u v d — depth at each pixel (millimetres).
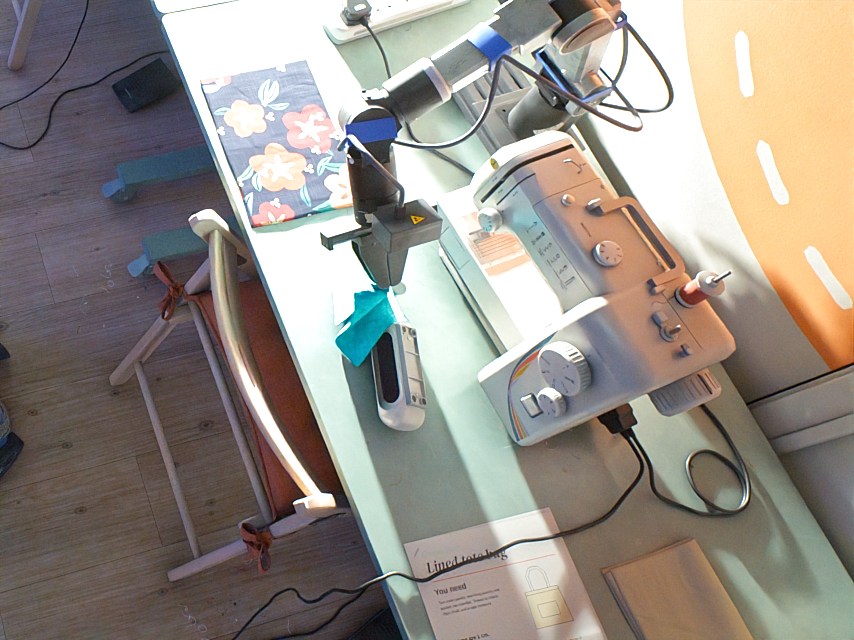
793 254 1154
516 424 1150
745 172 1198
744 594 1108
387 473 1162
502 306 1186
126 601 1762
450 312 1271
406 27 1509
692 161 1277
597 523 1137
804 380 1176
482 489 1157
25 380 1962
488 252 1218
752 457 1189
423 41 1497
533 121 1310
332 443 1178
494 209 1112
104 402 1946
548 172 1050
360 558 1816
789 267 1164
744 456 1189
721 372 1244
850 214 1070
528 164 1054
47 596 1761
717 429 1205
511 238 1229
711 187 1255
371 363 1231
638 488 1165
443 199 1254
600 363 972
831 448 1154
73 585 1772
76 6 2454
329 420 1192
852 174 1058
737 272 1243
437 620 1081
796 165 1125
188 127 2285
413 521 1135
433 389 1217
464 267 1239
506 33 1005
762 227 1190
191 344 2015
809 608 1102
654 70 1308
